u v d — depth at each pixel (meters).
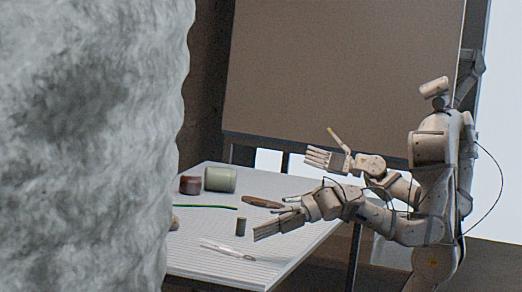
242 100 6.288
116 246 1.486
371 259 6.185
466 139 4.586
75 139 1.371
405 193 4.678
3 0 1.257
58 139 1.346
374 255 6.267
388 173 4.768
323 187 4.163
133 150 1.479
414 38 5.975
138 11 1.453
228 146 6.337
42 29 1.292
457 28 5.900
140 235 1.555
